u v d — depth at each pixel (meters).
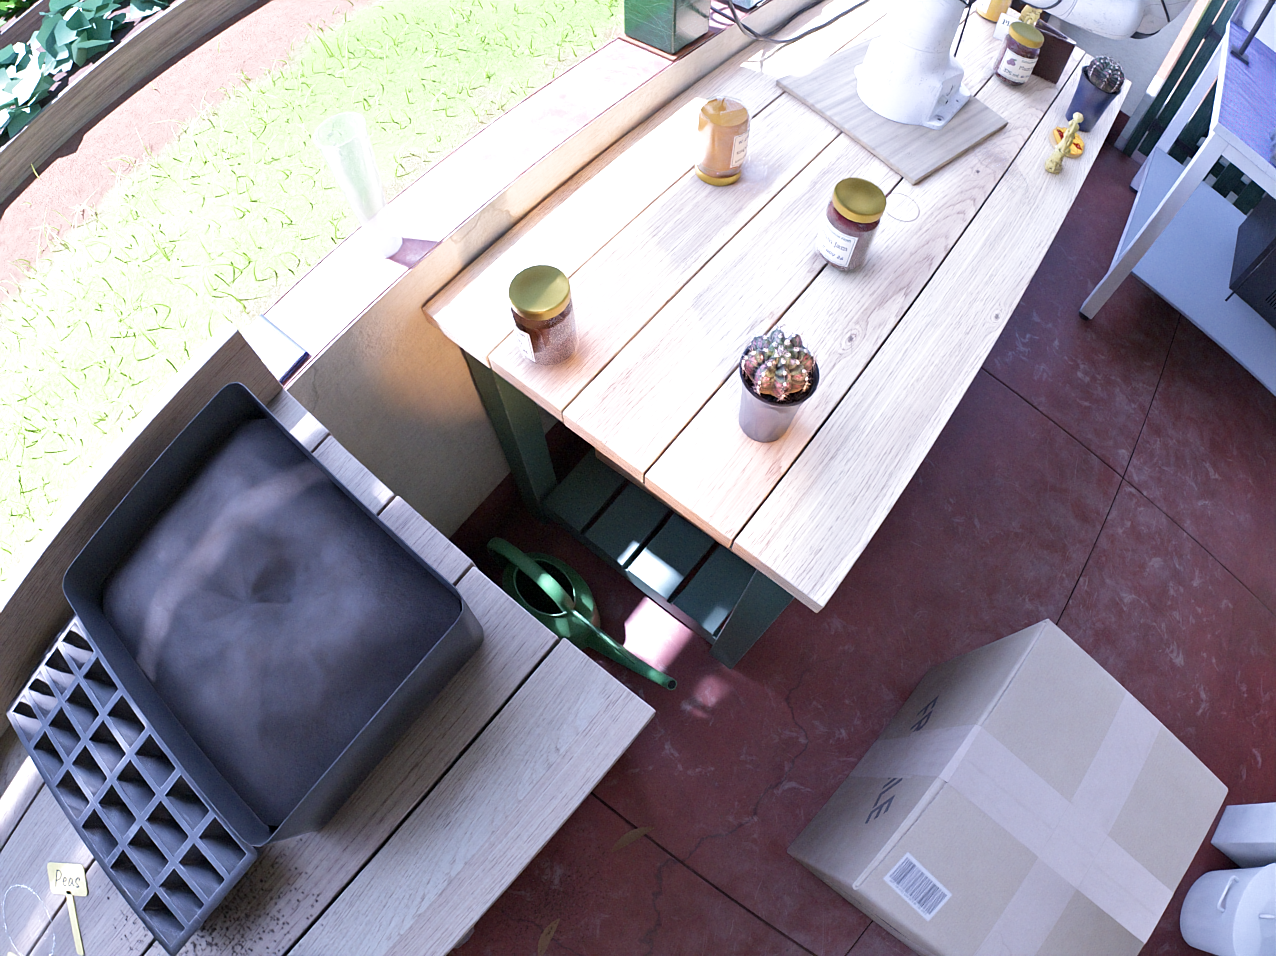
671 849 1.363
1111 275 1.674
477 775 0.604
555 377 0.866
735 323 0.897
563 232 0.952
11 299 1.927
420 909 0.556
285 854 0.568
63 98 2.108
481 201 0.887
